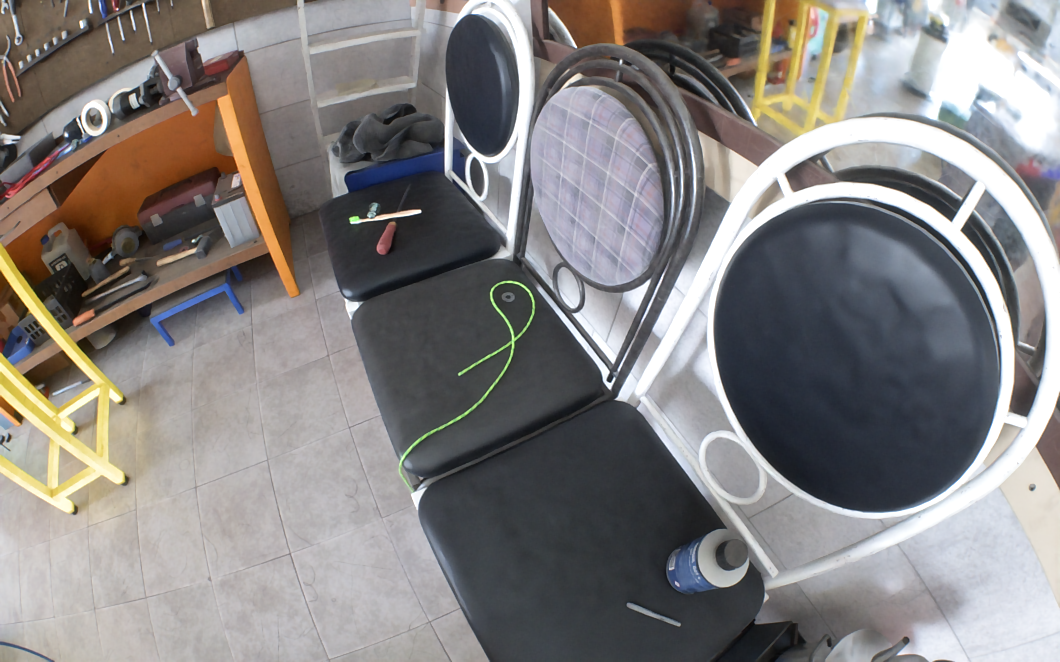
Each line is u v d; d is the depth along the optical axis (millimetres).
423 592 785
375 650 670
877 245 224
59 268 861
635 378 904
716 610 401
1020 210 119
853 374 273
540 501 504
